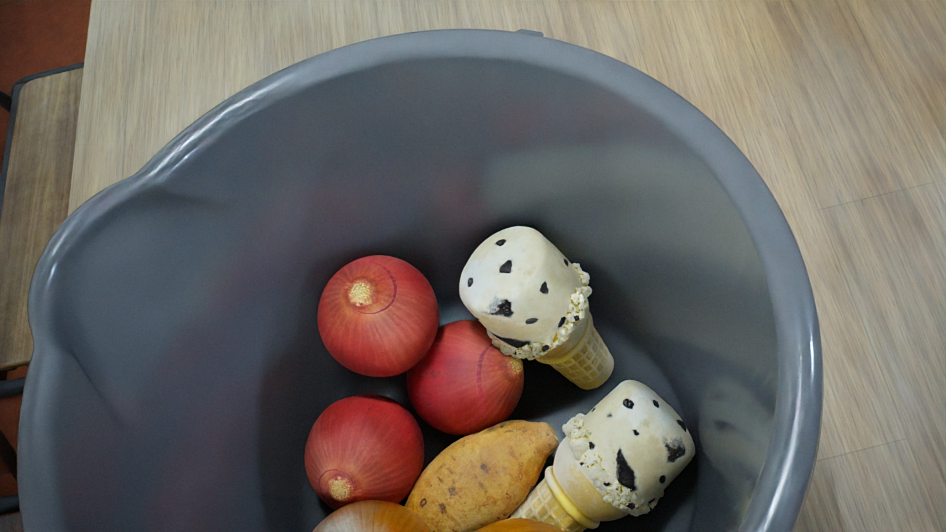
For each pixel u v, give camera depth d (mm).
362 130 549
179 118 822
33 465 410
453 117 551
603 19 831
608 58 499
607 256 601
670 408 588
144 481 471
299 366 612
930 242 685
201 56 859
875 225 697
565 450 572
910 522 584
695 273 524
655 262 563
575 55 502
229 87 835
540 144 554
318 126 537
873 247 688
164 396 505
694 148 469
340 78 521
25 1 2014
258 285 565
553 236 615
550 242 595
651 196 526
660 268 561
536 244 578
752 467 413
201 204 516
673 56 801
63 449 424
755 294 447
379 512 527
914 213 699
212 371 543
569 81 507
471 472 576
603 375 634
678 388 612
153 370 499
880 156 728
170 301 515
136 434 478
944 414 618
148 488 471
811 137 744
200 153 502
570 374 626
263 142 524
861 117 749
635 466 552
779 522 367
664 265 555
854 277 677
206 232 526
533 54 508
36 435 418
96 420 453
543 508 570
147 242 505
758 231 438
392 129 554
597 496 556
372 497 565
